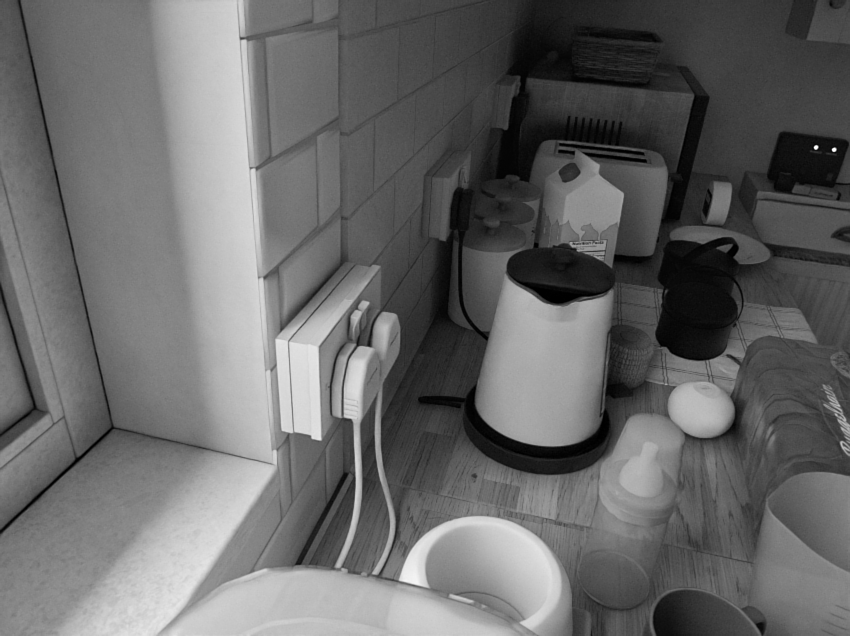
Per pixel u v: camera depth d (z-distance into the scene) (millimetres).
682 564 641
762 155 1845
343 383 504
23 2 400
